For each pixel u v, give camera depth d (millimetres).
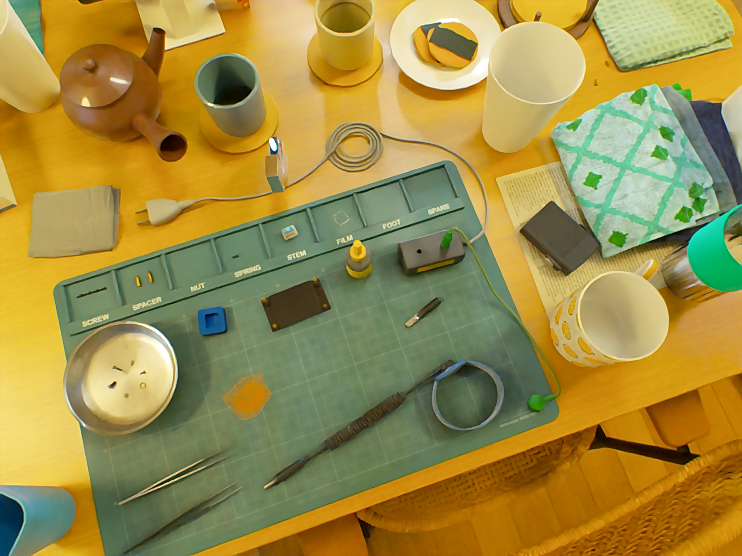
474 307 569
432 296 572
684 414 645
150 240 589
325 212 596
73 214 587
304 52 653
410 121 629
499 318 566
